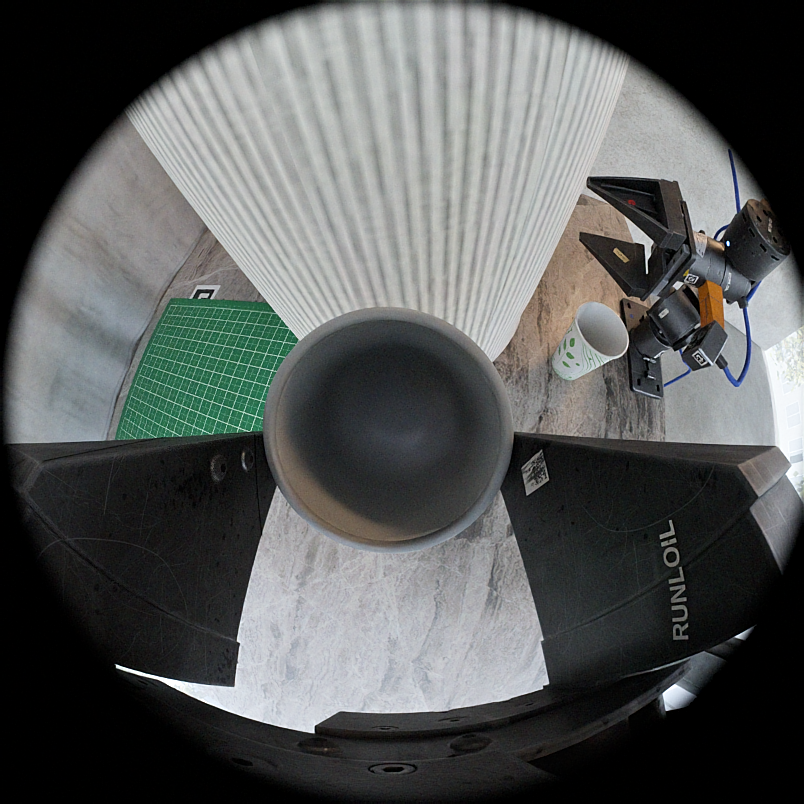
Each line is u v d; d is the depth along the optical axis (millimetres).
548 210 138
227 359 422
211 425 389
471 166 94
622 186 163
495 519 333
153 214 375
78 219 191
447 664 274
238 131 63
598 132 89
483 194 111
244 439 70
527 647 273
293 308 213
